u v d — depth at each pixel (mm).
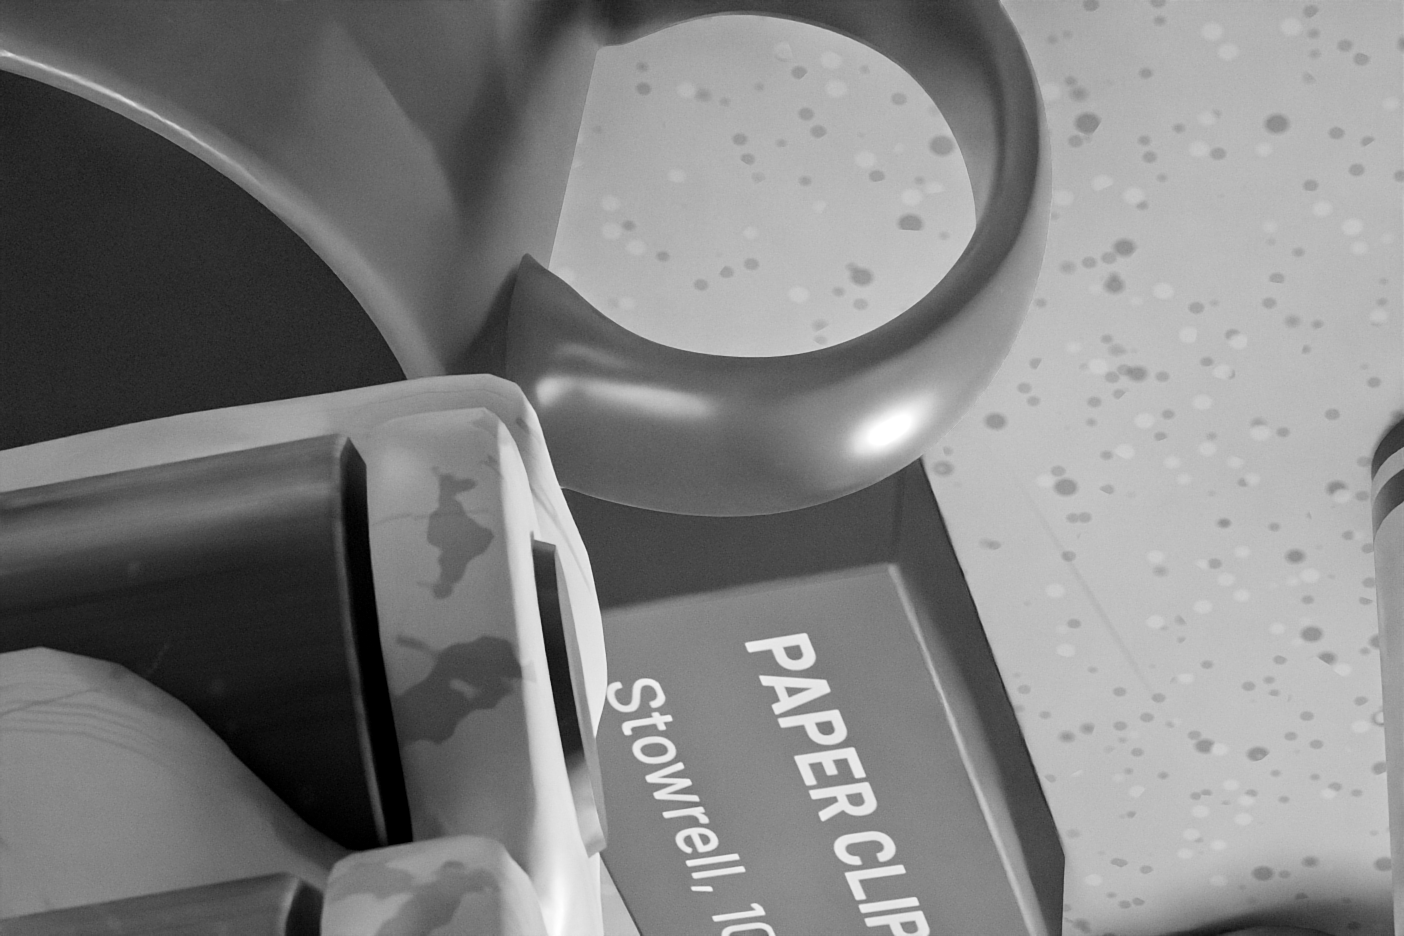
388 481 78
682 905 378
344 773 76
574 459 250
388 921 57
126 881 66
